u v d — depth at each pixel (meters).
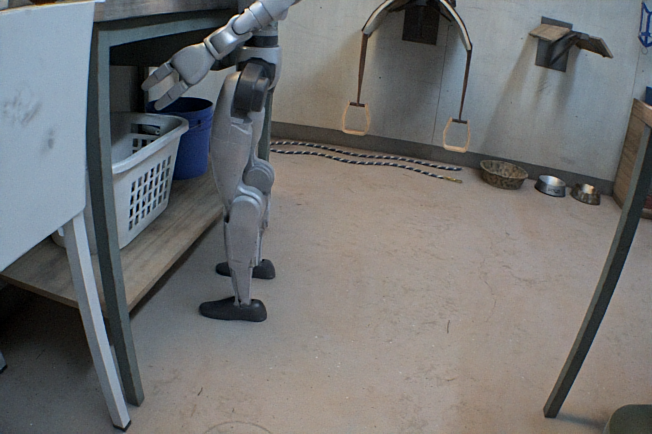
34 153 0.592
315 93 2.976
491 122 2.830
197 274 1.639
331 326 1.465
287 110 3.054
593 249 2.104
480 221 2.259
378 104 2.928
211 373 1.225
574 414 1.160
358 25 2.755
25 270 1.042
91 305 0.834
